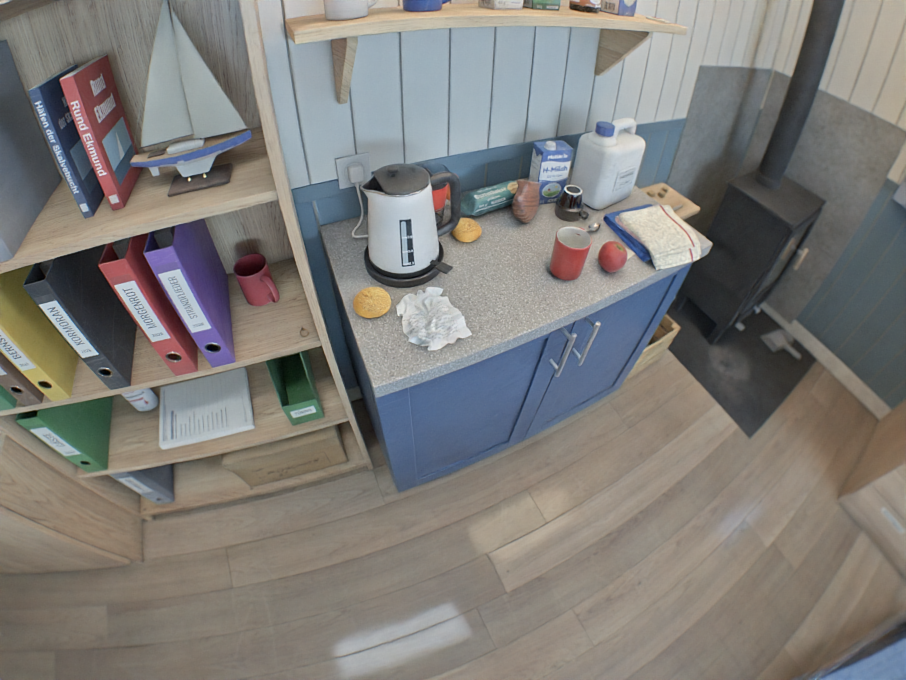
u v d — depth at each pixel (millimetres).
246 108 753
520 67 973
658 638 708
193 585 857
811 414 1227
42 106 401
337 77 773
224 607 819
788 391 1351
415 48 844
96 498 826
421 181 749
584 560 967
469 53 900
